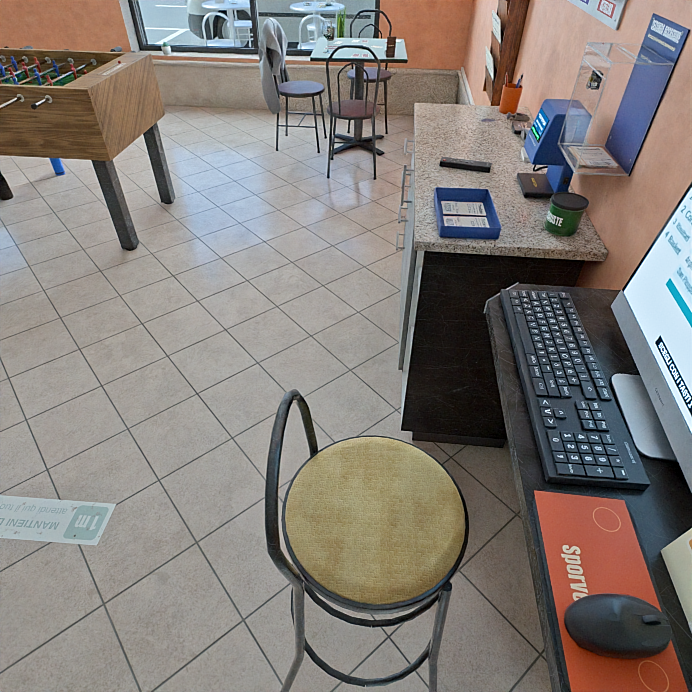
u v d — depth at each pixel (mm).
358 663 1351
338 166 3904
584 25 1547
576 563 588
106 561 1554
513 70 2448
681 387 688
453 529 900
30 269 2781
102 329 2396
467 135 1877
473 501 1720
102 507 1692
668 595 564
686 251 734
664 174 1026
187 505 1701
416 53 4504
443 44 4435
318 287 2673
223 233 3100
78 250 2935
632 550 601
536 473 683
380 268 2816
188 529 1636
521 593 1492
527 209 1424
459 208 1412
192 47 4811
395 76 4632
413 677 1328
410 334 1913
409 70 4569
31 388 2103
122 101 2594
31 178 3688
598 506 644
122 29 4618
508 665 1350
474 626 1423
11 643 1382
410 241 1789
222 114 4838
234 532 1629
